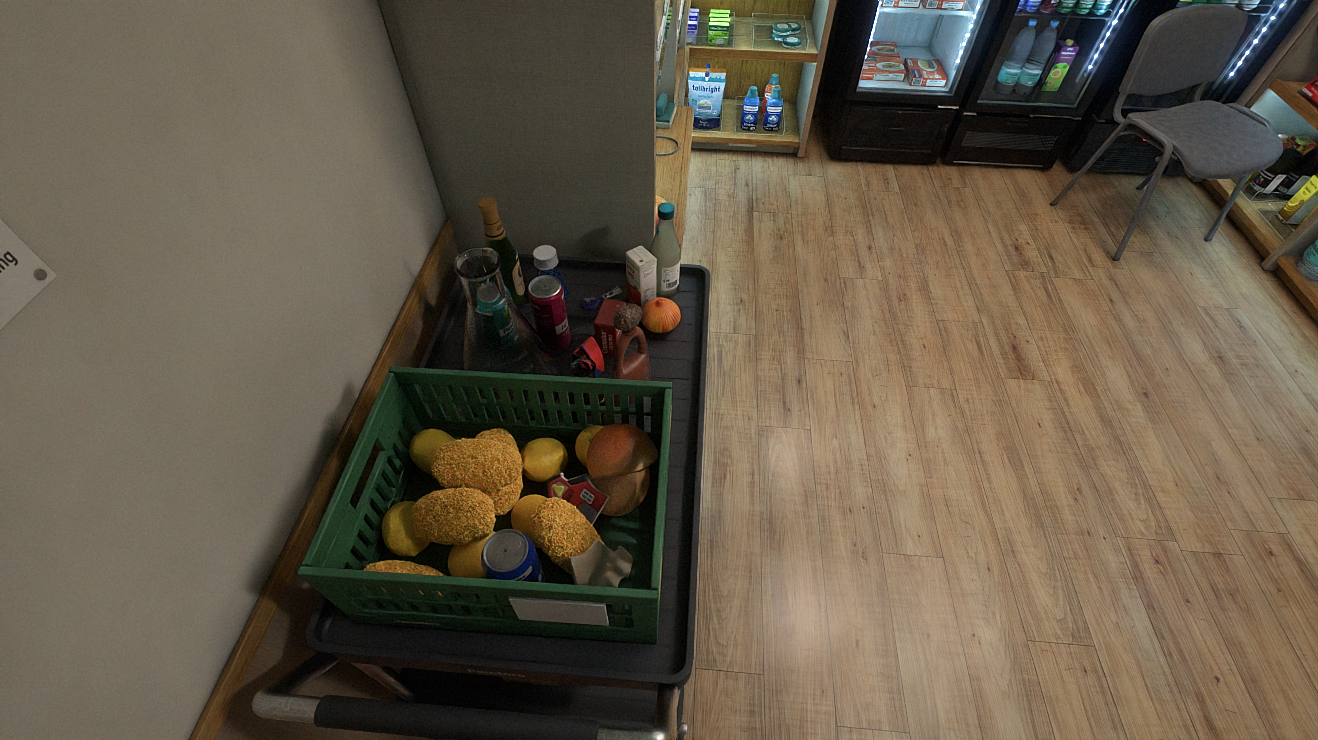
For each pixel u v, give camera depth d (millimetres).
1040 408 2155
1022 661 1627
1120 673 1610
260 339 735
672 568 862
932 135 3136
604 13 925
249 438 728
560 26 945
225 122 658
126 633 581
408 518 819
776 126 3103
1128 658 1634
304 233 803
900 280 2570
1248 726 1535
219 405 677
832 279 2570
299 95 774
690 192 2954
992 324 2413
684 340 1136
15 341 467
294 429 811
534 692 1077
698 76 3045
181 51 597
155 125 574
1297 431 2103
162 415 604
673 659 786
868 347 2330
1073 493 1944
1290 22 2494
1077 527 1871
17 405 472
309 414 841
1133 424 2115
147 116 565
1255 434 2094
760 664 1616
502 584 665
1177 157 2363
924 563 1794
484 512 764
